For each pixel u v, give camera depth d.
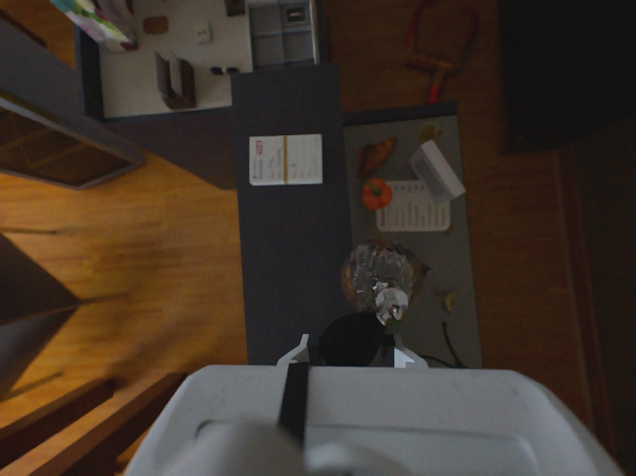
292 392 0.131
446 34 1.625
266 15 0.749
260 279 0.544
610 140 1.279
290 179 0.524
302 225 0.543
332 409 0.126
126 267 1.695
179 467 0.054
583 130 1.304
